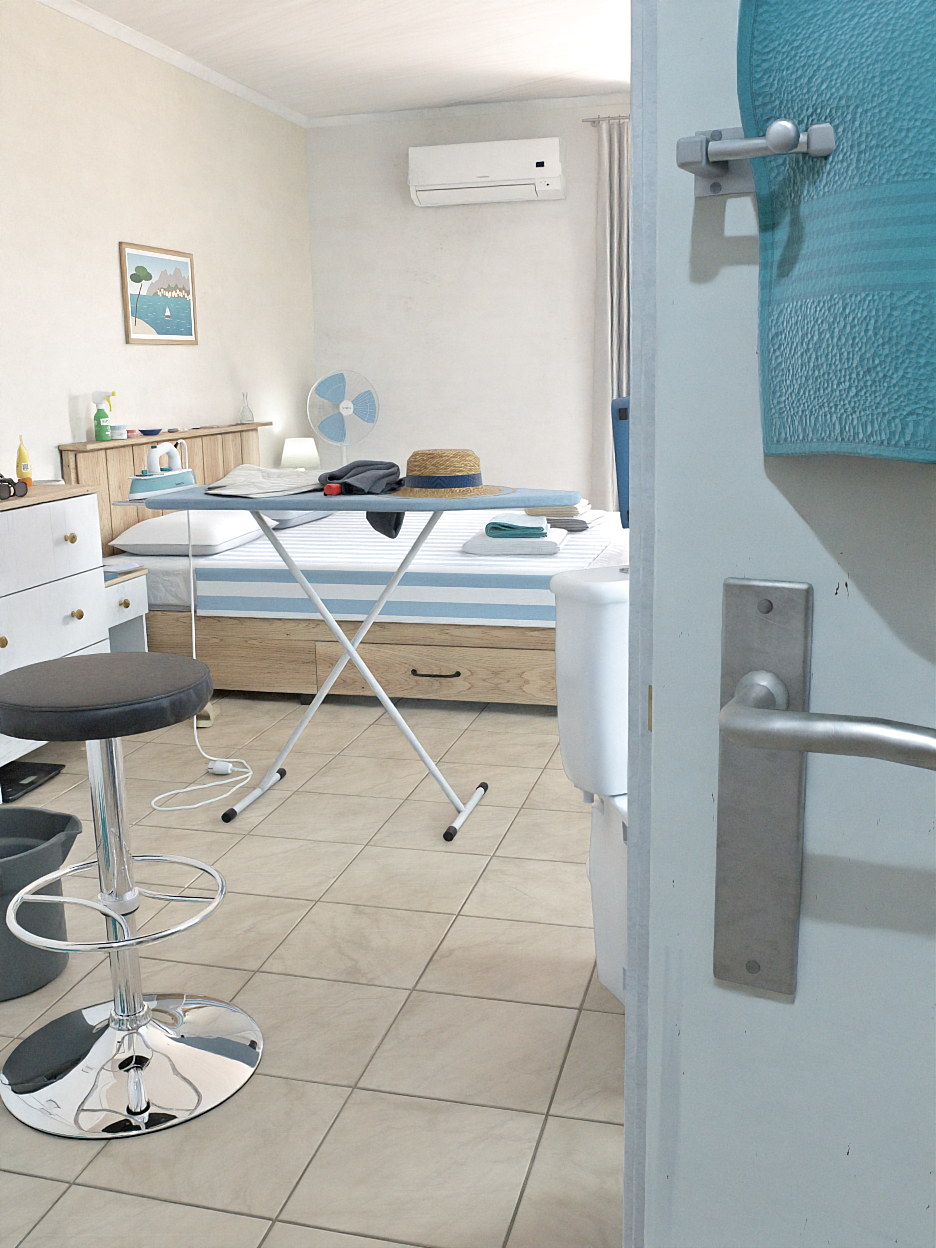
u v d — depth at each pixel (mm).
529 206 6239
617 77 5641
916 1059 554
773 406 516
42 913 2323
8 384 4051
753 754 558
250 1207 1713
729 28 506
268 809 3294
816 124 465
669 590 569
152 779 3556
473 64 5344
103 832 1973
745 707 504
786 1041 585
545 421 6453
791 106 476
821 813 554
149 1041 2042
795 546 536
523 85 5770
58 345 4325
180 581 4364
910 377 444
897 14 439
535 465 6518
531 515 4982
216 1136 1877
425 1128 1889
